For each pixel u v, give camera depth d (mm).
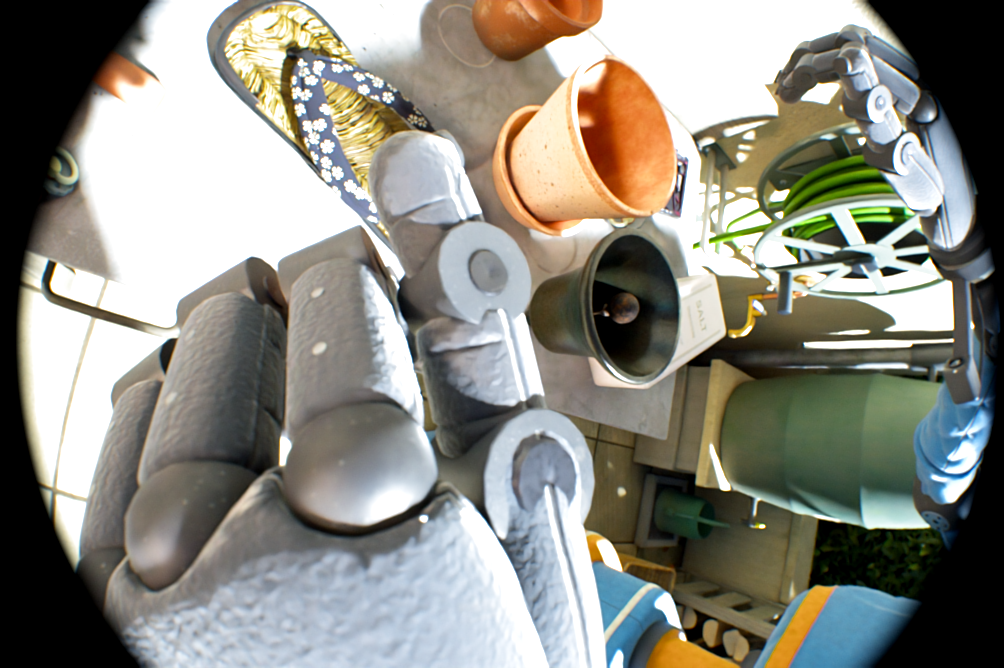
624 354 371
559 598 58
